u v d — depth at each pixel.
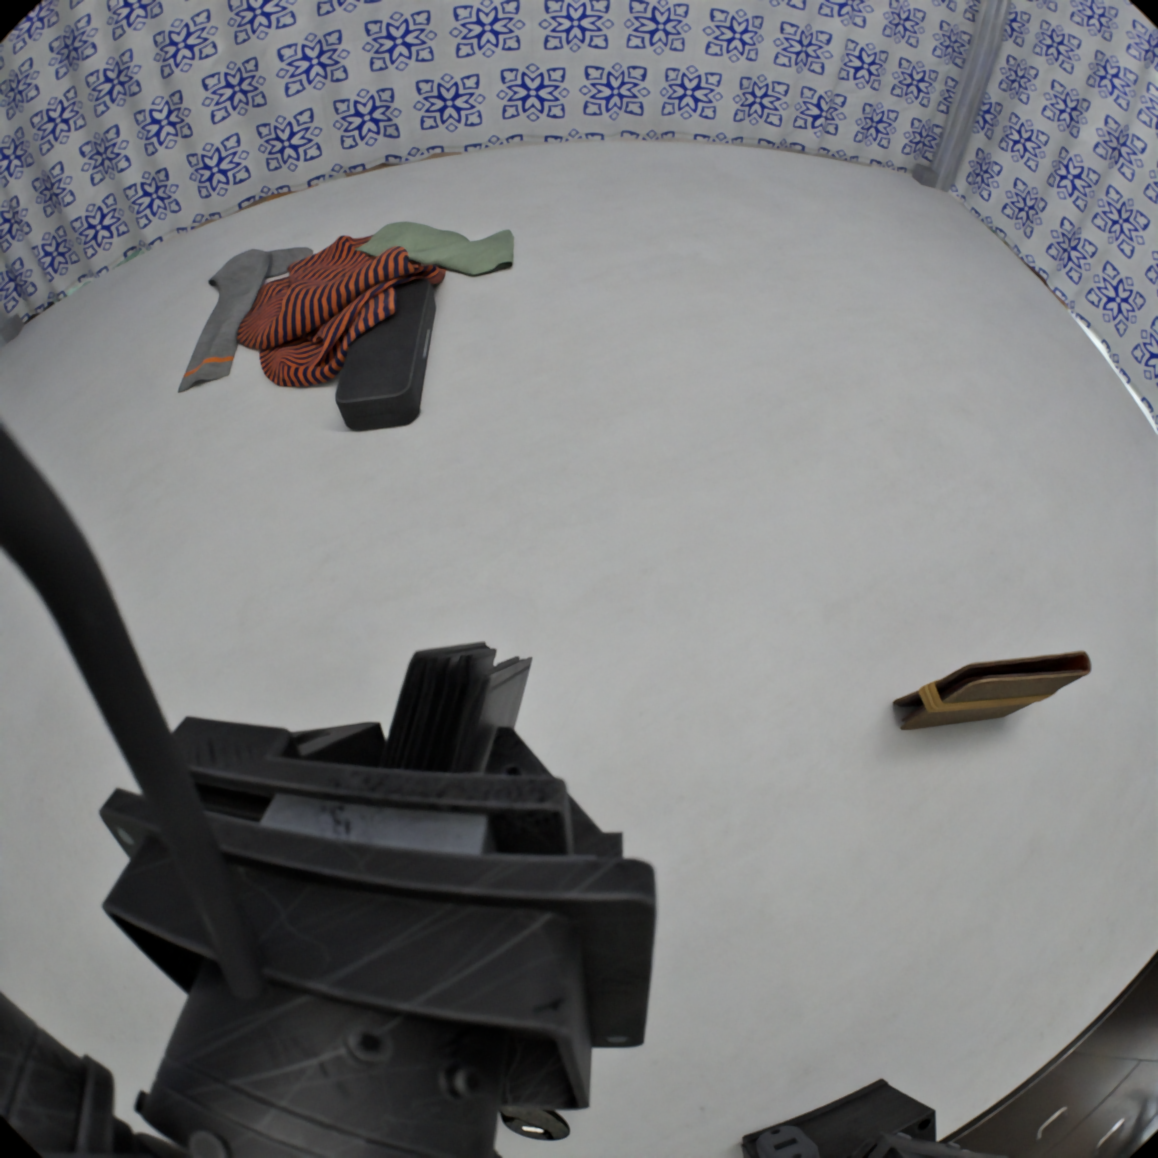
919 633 0.343
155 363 0.459
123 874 0.063
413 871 0.070
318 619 0.337
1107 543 0.388
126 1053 0.177
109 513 0.372
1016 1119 0.508
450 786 0.086
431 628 0.338
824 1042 0.225
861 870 0.275
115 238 0.562
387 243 0.527
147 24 0.255
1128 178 0.347
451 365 0.439
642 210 0.574
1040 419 0.456
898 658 0.335
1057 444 0.441
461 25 0.468
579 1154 0.193
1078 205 0.488
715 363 0.448
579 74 0.589
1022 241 0.640
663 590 0.353
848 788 0.298
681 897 0.271
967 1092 0.187
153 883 0.063
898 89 0.596
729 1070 0.221
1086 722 0.310
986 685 0.240
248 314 0.483
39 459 0.405
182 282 0.535
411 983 0.056
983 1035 0.210
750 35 0.526
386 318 0.414
